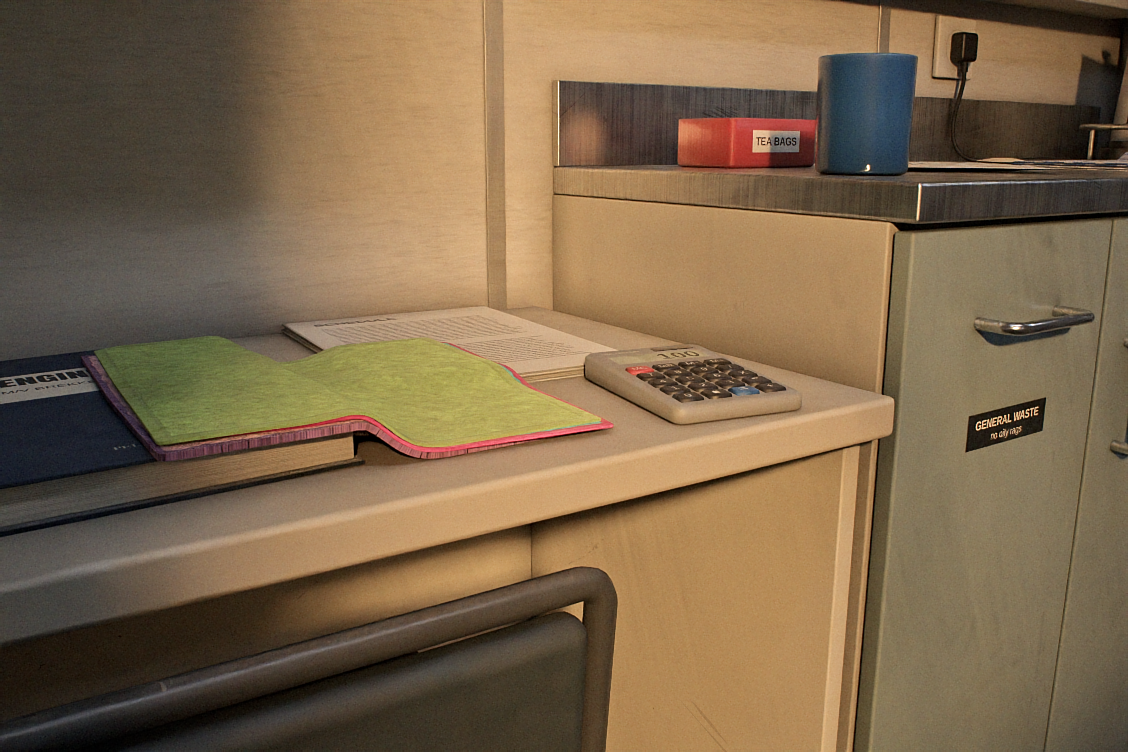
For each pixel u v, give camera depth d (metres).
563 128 1.062
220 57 0.869
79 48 0.806
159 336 0.886
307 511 0.487
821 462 0.752
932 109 1.388
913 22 1.353
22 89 0.789
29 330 0.826
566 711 0.558
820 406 0.680
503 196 1.050
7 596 0.406
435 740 0.511
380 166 0.971
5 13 0.771
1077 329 0.853
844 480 0.738
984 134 1.465
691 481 0.610
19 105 0.790
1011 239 0.773
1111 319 0.882
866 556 0.779
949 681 0.847
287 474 0.532
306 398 0.564
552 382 0.748
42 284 0.825
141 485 0.491
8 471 0.465
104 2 0.809
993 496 0.829
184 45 0.850
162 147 0.857
